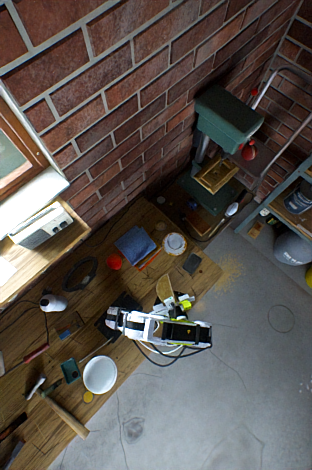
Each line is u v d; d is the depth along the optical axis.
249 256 2.071
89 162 0.773
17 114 0.542
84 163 0.759
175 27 0.641
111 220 1.225
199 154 1.230
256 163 1.568
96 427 1.688
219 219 1.402
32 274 0.687
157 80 0.733
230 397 1.746
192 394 1.750
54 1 0.413
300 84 1.288
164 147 1.099
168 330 0.742
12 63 0.433
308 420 1.712
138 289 1.119
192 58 0.783
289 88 1.340
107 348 1.040
